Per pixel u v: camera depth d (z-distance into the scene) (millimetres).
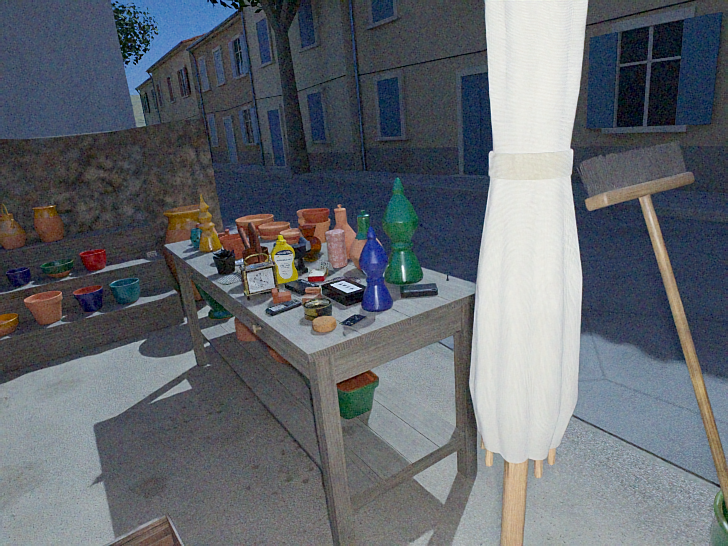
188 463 2120
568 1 507
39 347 3238
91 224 4075
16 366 3182
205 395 2674
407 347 1561
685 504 1656
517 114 555
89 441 2340
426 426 1873
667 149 1090
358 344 1383
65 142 3832
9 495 2001
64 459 2213
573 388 664
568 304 622
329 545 1637
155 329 3656
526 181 574
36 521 1846
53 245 3646
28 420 2569
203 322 3737
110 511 1873
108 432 2404
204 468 2079
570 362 649
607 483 1790
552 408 640
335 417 1436
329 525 1722
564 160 568
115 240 3894
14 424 2539
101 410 2611
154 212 4336
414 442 1786
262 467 2054
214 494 1920
